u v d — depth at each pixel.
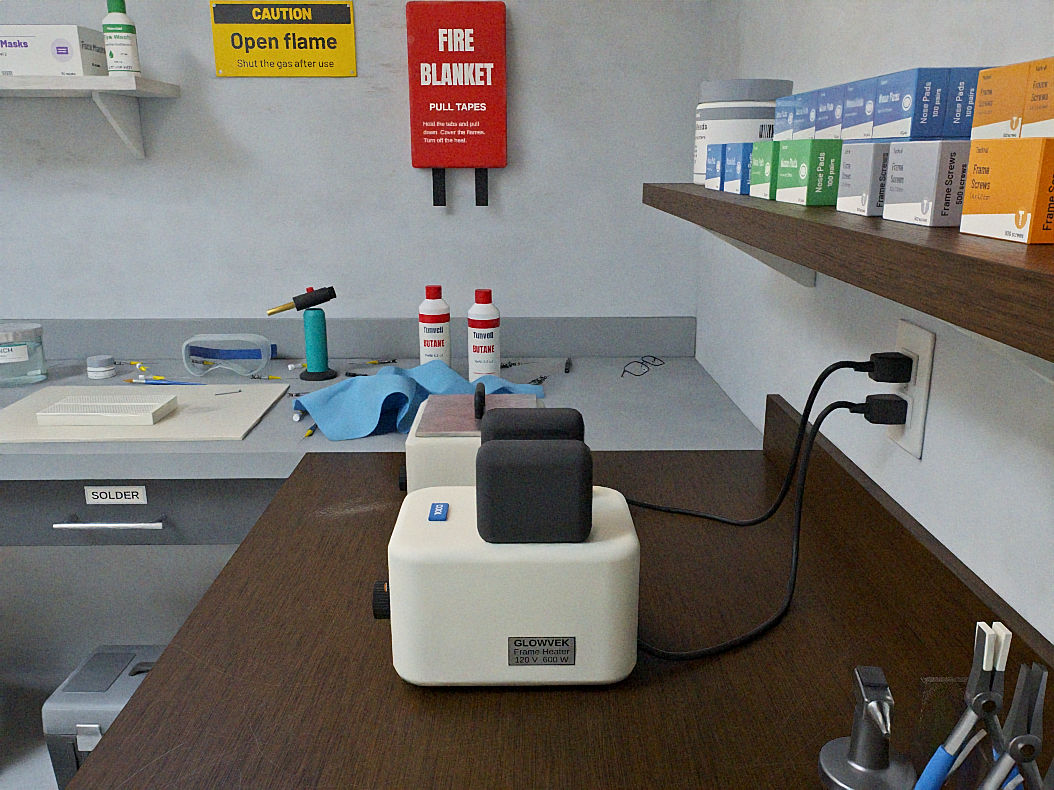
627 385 1.563
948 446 0.734
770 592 0.824
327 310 1.769
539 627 0.649
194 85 1.655
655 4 1.625
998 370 0.657
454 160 1.654
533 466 0.625
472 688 0.677
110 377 1.628
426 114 1.632
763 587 0.834
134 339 1.760
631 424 1.337
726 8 1.508
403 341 1.767
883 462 0.864
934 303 0.331
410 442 0.915
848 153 0.527
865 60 0.906
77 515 1.281
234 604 0.805
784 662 0.711
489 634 0.650
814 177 0.597
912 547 0.757
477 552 0.637
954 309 0.316
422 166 1.658
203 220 1.720
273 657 0.720
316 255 1.740
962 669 0.673
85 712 1.529
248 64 1.642
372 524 0.977
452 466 0.917
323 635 0.752
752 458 1.187
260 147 1.685
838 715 0.644
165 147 1.683
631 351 1.777
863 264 0.399
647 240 1.739
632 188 1.712
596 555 0.637
